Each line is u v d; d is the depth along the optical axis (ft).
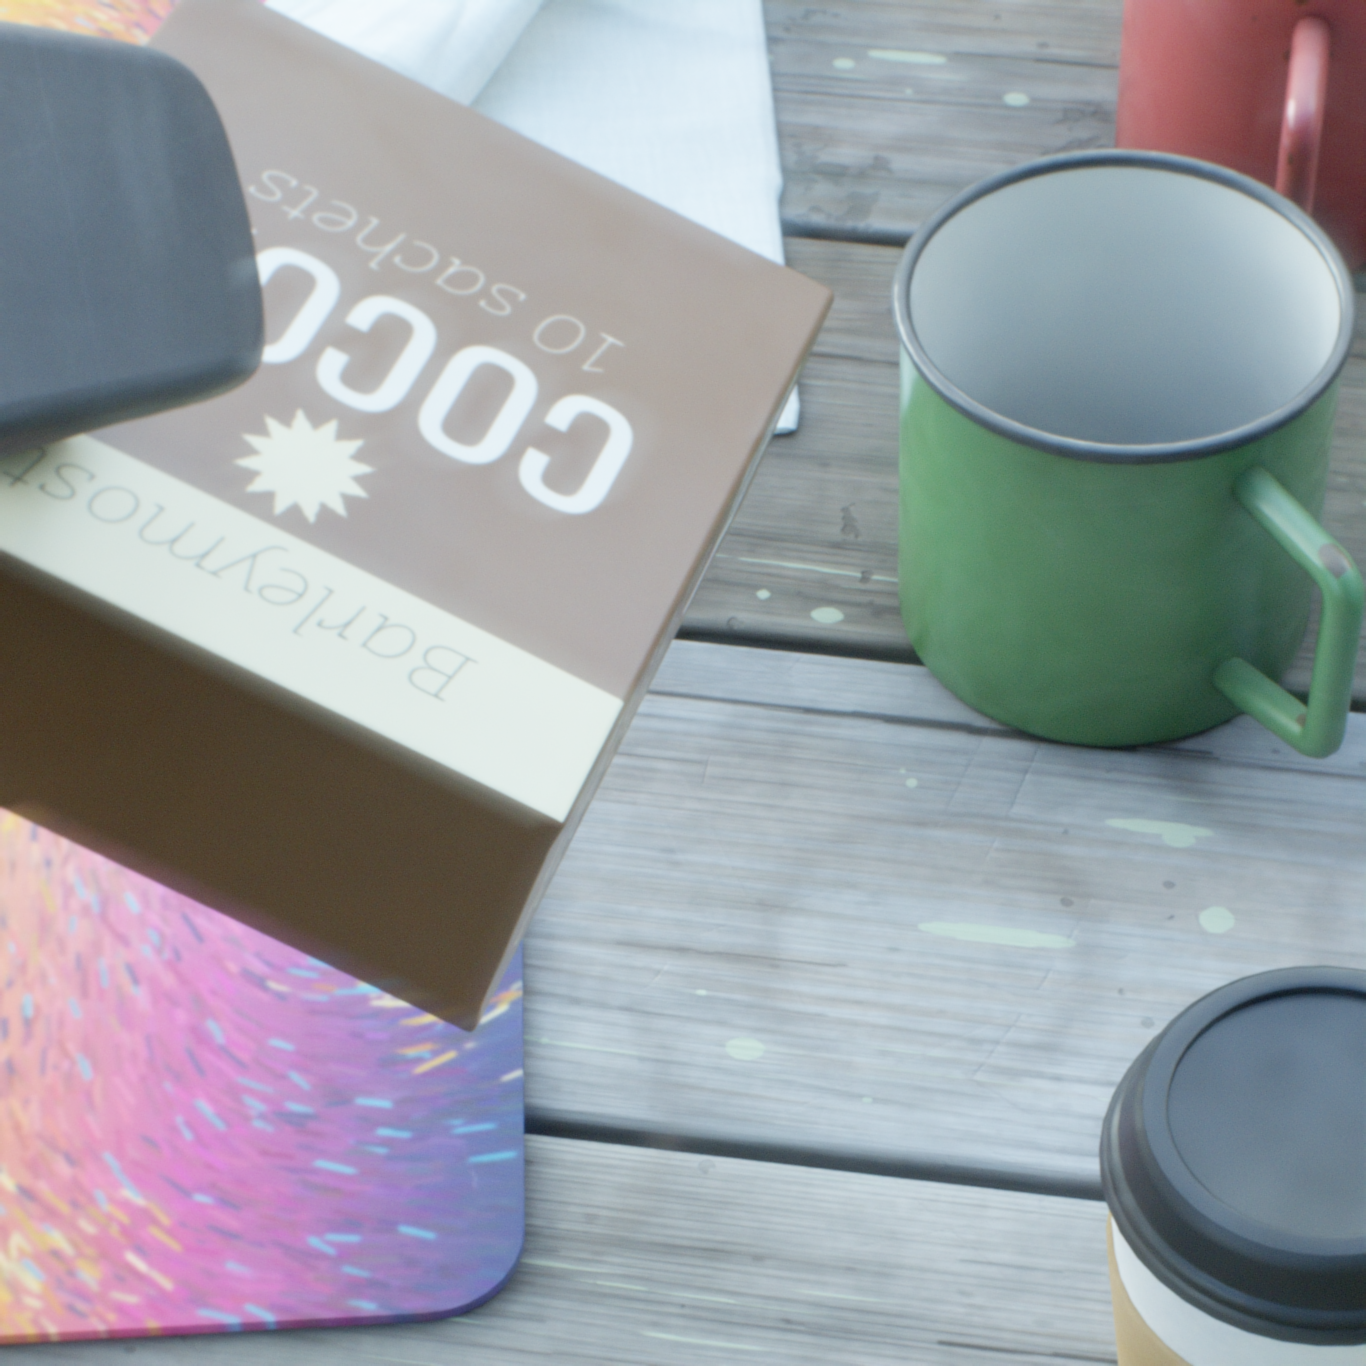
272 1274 2.150
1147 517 2.261
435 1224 2.173
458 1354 2.129
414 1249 2.162
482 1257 2.159
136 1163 2.198
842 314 2.694
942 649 2.427
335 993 2.281
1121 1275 1.870
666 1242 2.180
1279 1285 1.755
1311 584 2.445
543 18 2.884
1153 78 2.660
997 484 2.272
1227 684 2.379
